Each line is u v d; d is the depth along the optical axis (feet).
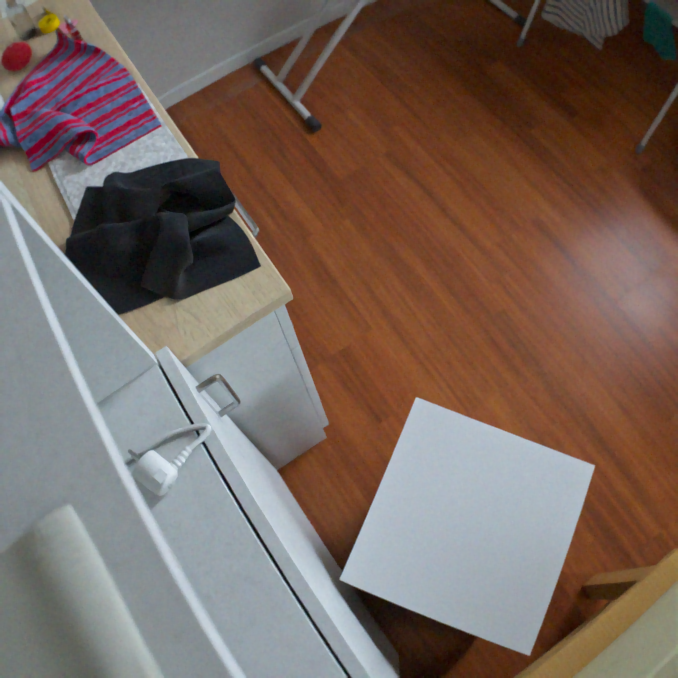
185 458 2.190
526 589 2.802
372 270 5.554
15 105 3.284
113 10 5.202
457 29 6.680
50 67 3.444
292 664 1.935
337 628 1.982
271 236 5.771
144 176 3.011
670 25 4.928
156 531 1.042
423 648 4.337
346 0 6.752
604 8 5.361
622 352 5.084
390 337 5.300
